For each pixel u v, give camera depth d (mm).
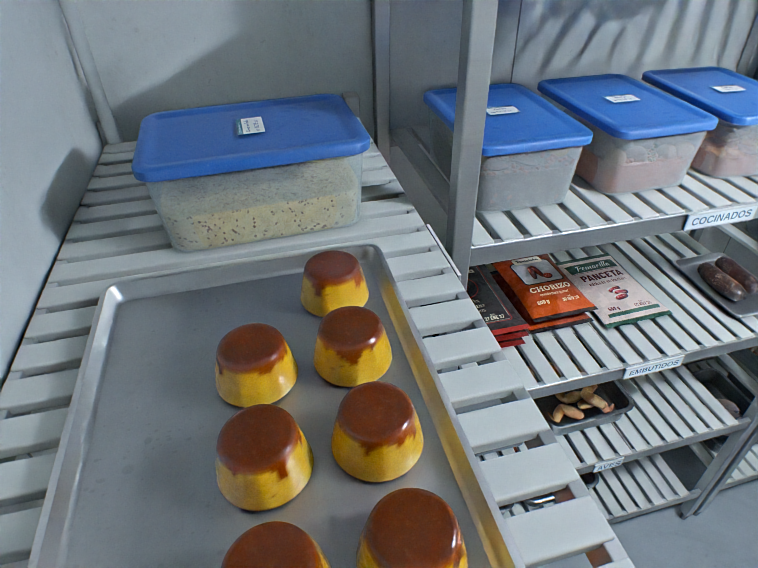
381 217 747
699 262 1375
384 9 975
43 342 562
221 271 605
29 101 675
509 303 1170
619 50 1190
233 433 387
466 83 618
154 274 627
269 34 983
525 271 1233
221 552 362
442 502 342
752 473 1705
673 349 1124
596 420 1389
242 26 963
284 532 326
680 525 1770
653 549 1707
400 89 1114
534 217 840
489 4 567
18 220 595
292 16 974
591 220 832
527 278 1211
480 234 801
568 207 867
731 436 1508
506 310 1143
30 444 437
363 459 391
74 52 888
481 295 1180
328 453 426
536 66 1162
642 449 1358
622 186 888
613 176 874
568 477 408
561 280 1203
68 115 812
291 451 379
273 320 557
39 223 649
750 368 1563
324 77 1058
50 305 584
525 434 442
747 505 1822
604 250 1433
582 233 820
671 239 1470
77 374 499
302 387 482
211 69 993
